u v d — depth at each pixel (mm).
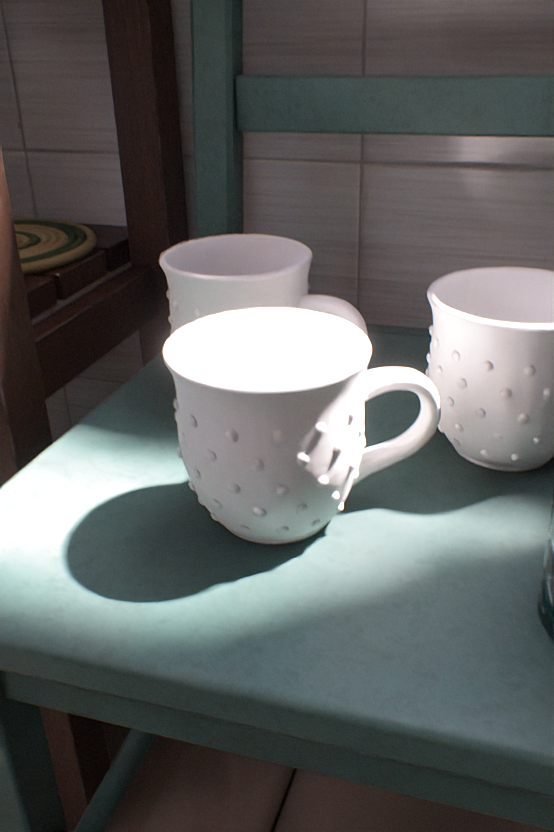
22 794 438
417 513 419
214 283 475
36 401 564
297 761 365
